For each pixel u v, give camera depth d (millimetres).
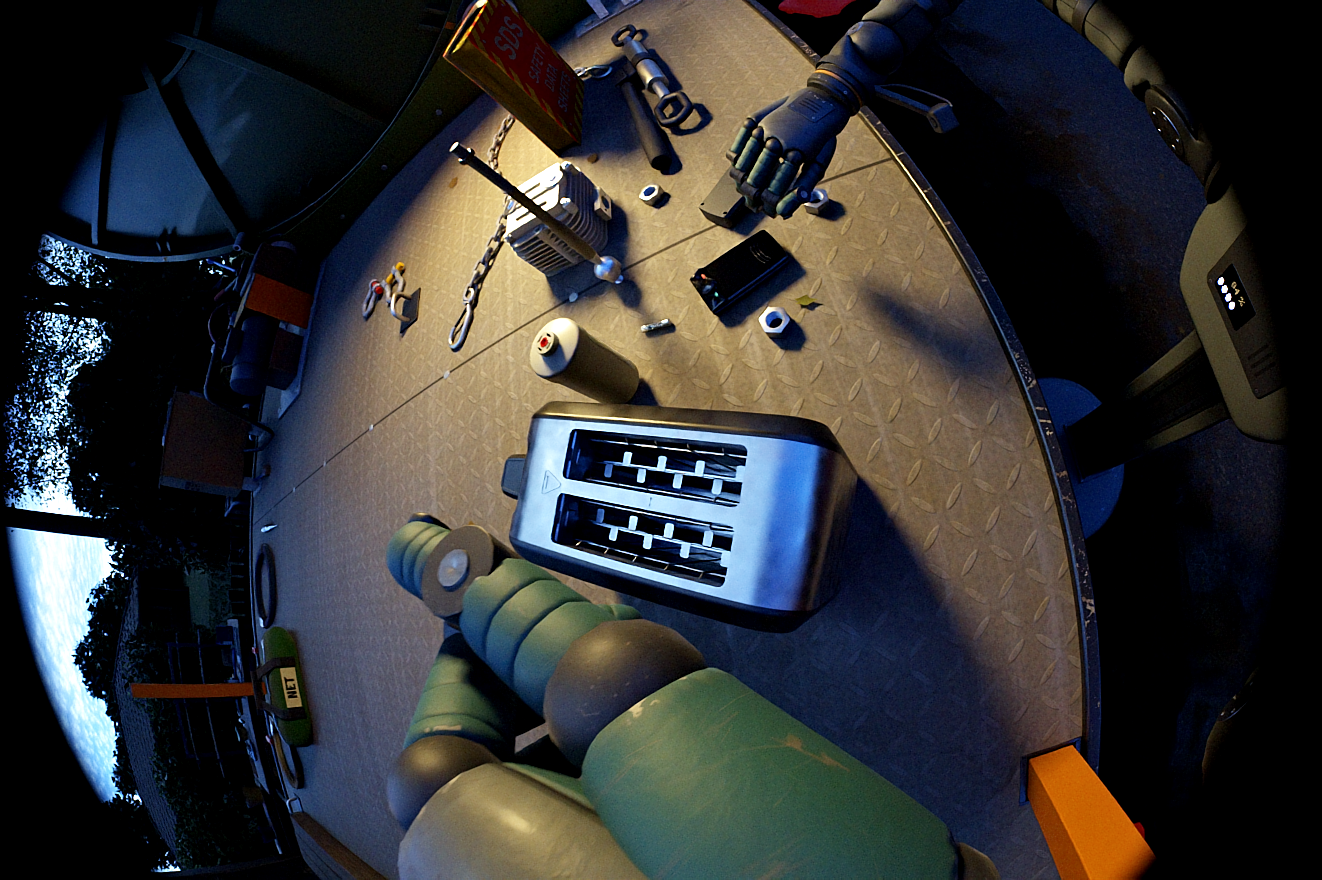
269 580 1162
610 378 481
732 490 445
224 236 1188
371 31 742
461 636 80
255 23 507
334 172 1187
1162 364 383
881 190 426
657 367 537
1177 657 608
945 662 329
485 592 62
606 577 318
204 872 572
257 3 449
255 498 1467
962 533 345
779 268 469
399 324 908
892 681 350
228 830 2546
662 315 546
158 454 3374
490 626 59
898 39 261
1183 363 326
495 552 67
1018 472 324
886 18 250
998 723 287
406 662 704
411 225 1014
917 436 380
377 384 910
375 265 1090
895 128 1345
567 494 356
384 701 734
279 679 918
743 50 566
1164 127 130
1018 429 329
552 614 57
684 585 284
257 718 2059
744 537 271
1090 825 132
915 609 354
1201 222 143
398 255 1009
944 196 1231
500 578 64
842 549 348
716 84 579
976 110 1162
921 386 384
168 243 1003
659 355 538
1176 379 350
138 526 3037
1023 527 314
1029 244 1059
